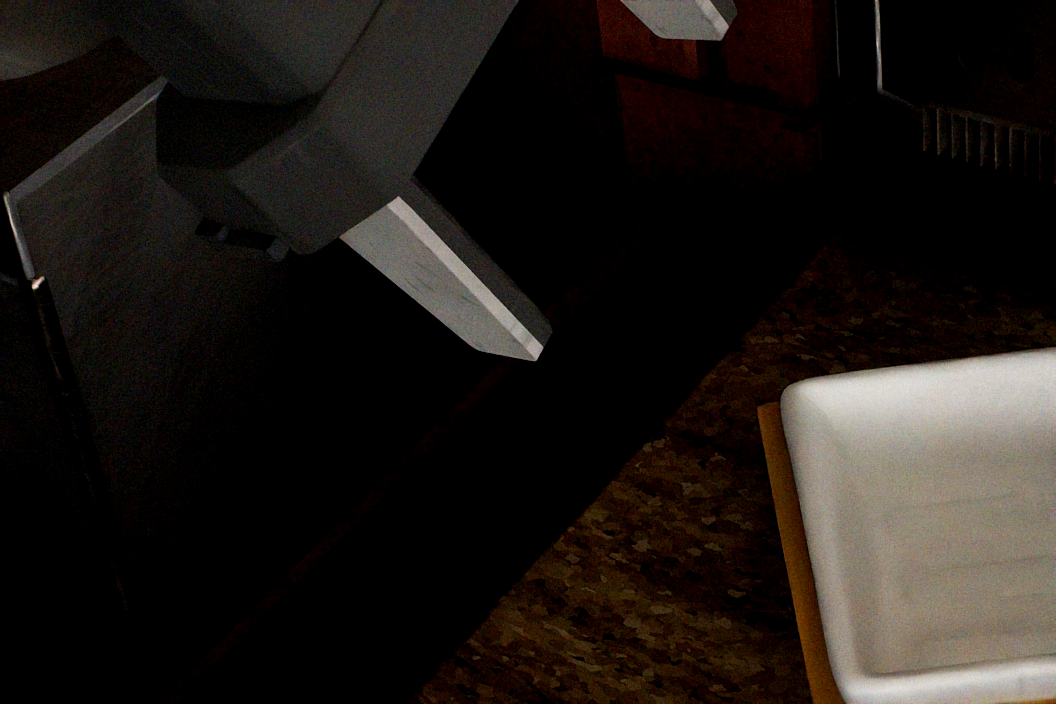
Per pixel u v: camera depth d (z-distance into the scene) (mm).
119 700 777
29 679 804
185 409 733
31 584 766
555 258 882
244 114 468
